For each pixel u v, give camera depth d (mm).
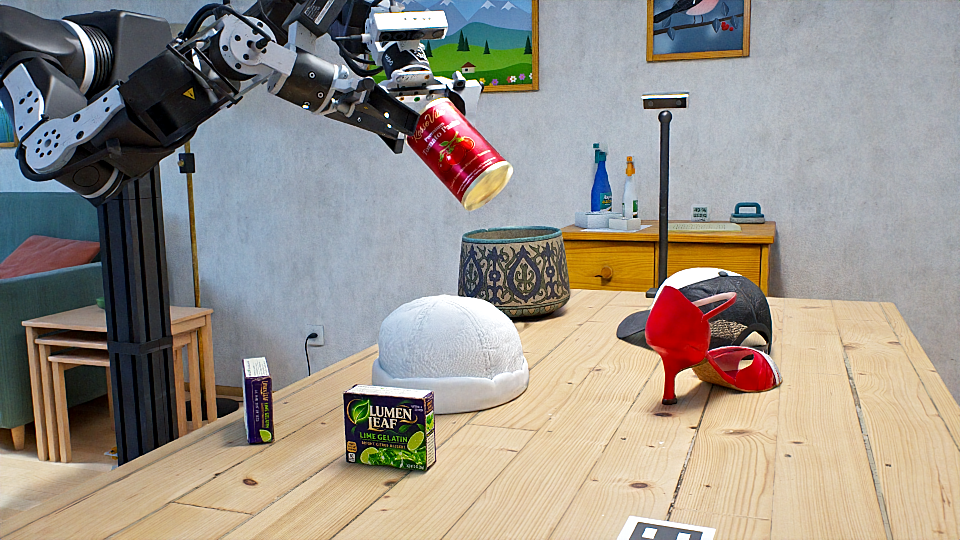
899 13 2604
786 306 1578
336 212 3383
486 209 3162
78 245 3527
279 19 1245
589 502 720
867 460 804
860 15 2642
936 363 2710
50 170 846
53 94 912
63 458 2906
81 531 681
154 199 1178
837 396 1010
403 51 1044
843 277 2769
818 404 980
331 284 3439
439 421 942
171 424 1226
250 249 3550
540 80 3021
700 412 958
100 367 3323
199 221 3619
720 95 2818
